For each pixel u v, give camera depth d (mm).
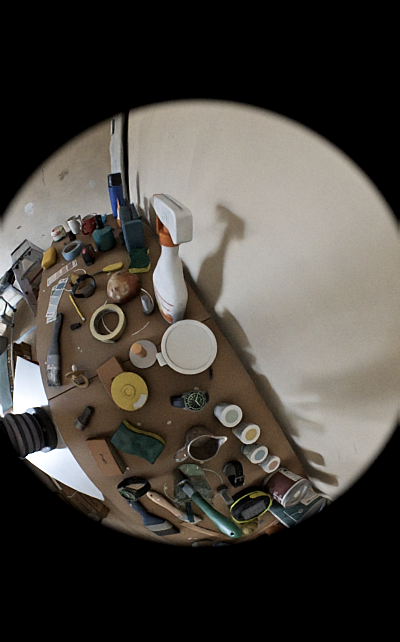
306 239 109
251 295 241
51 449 148
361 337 85
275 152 58
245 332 308
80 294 303
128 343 301
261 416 283
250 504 112
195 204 233
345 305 98
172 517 101
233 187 142
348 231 60
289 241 130
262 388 335
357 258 65
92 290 321
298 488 98
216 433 252
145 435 205
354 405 94
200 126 70
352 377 101
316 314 141
